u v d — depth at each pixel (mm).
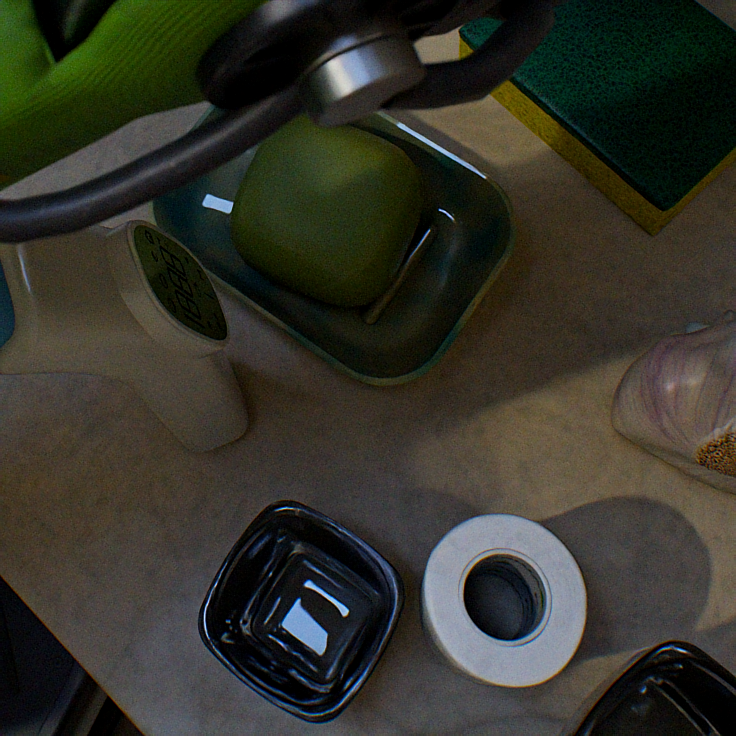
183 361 316
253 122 153
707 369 357
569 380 416
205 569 405
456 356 425
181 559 407
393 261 409
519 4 183
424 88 151
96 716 1020
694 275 425
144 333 293
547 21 174
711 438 358
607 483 399
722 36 428
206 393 350
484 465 407
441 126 464
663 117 419
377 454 414
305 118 425
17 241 162
